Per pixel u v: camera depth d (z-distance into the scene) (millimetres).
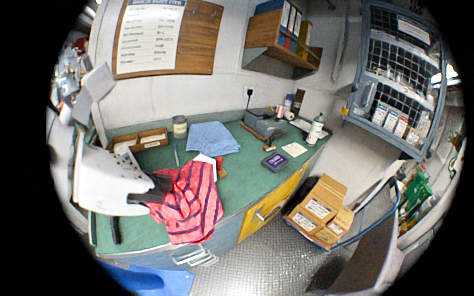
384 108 433
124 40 210
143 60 320
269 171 437
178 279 260
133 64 294
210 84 618
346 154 860
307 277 409
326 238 618
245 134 668
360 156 763
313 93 1012
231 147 504
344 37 645
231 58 625
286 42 538
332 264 475
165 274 248
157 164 337
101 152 60
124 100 331
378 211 922
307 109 1090
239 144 569
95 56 131
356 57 648
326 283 297
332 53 787
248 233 665
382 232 303
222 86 674
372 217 865
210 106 679
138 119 414
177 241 139
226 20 483
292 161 514
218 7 403
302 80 1065
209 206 227
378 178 629
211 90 638
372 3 221
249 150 540
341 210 685
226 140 525
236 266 522
